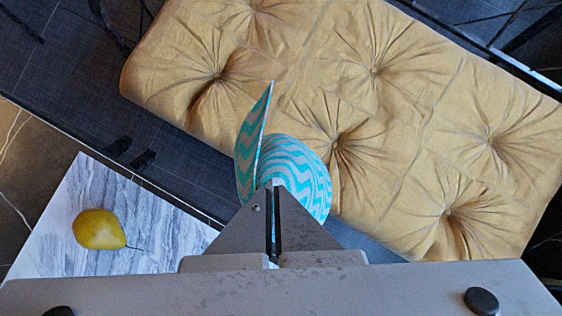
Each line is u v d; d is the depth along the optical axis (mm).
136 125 1292
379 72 864
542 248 1006
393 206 802
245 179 152
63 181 550
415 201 802
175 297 64
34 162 551
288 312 61
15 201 549
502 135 855
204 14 819
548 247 985
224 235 101
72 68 1293
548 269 947
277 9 846
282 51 818
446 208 885
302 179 201
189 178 1290
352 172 815
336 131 845
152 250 550
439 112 823
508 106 808
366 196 805
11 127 552
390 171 819
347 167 826
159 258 550
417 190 827
